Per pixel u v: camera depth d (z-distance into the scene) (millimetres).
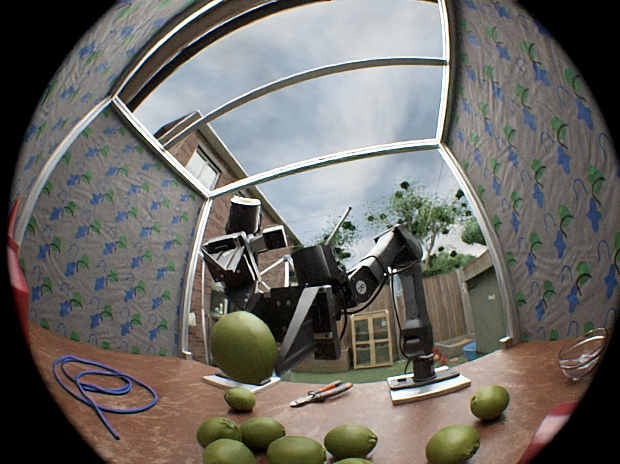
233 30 576
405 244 476
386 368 2864
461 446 59
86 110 190
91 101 182
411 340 393
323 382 2446
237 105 614
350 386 415
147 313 564
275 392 419
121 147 474
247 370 116
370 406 298
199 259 3223
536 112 161
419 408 233
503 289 436
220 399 308
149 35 160
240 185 1005
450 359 2315
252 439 140
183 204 896
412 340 391
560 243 190
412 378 373
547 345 165
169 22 170
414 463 83
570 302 130
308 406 327
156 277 663
